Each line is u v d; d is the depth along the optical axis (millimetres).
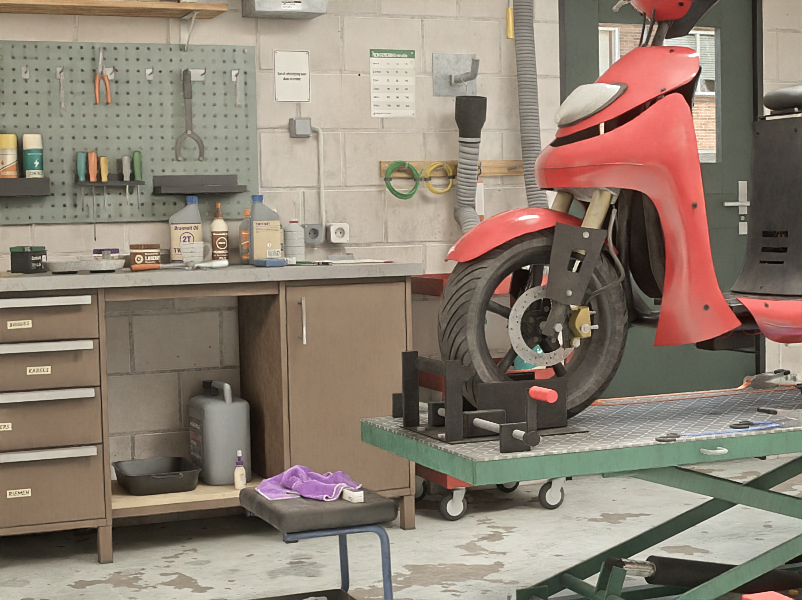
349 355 4677
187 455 5018
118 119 4849
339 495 3348
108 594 4041
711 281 3328
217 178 4988
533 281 3370
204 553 4518
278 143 5092
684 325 3345
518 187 5470
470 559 4366
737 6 5845
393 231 5277
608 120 3314
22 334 4273
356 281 4674
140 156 4844
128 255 4905
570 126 3360
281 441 4624
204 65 4955
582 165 3273
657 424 3375
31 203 4752
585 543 4542
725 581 3363
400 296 4737
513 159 5452
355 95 5195
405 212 5292
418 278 5036
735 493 3330
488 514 5015
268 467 4774
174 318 4977
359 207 5221
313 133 5140
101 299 4358
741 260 5909
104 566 4372
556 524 4829
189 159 4950
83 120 4804
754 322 3442
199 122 4957
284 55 5081
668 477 3257
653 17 3440
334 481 3435
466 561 4342
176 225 4832
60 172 4783
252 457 4949
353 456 4699
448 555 4424
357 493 3281
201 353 5020
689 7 3393
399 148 5270
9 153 4644
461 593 3976
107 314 4892
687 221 3286
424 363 3341
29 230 4773
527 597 3615
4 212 4719
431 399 5373
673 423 3385
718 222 5857
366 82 5209
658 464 3130
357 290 4677
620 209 3518
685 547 4455
